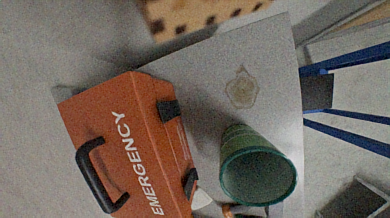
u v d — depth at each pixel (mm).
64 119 155
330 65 406
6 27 135
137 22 218
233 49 179
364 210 962
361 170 893
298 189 207
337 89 813
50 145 175
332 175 970
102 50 270
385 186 866
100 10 166
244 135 137
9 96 141
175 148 173
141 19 213
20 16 130
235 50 178
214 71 194
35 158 154
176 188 149
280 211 185
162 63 213
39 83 176
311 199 1077
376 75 721
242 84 188
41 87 178
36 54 177
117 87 115
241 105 197
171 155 156
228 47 180
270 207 187
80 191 200
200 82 205
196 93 211
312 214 1114
